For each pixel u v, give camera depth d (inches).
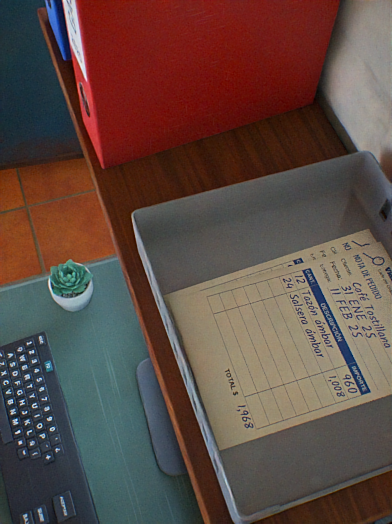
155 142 25.19
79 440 43.46
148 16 20.09
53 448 42.29
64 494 40.80
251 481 19.01
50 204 89.89
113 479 42.21
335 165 23.38
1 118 83.69
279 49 23.87
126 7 19.47
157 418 43.92
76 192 91.23
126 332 47.77
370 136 24.78
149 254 23.03
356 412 20.25
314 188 24.12
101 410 44.59
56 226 87.98
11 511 40.49
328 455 19.50
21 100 81.89
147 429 44.01
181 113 24.45
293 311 21.97
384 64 22.26
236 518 17.32
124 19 19.79
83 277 46.55
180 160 25.60
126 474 42.40
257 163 25.67
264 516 17.83
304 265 22.97
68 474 41.57
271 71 24.69
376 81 23.49
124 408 44.73
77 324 47.97
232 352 21.09
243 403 20.19
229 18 21.58
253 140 26.31
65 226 88.04
